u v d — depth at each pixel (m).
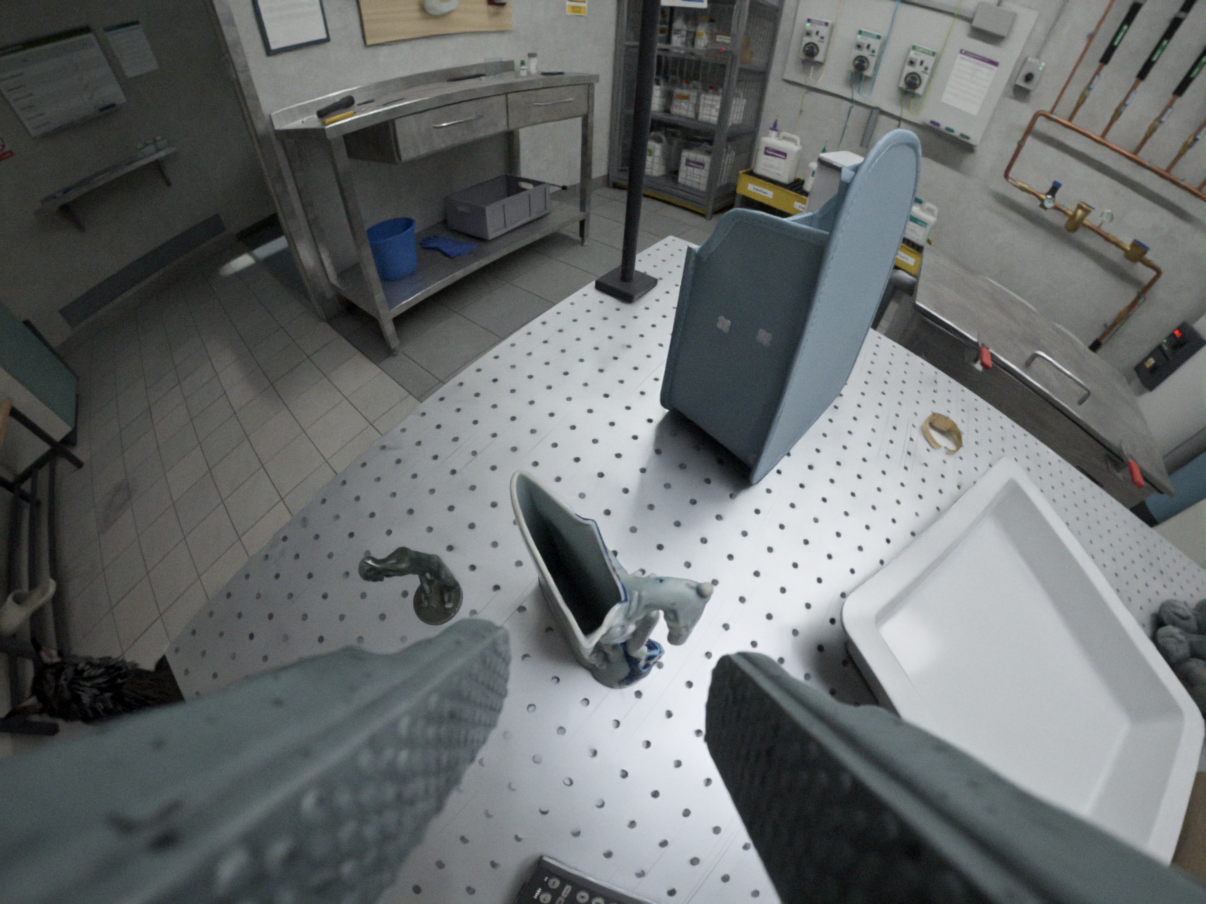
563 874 0.177
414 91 1.155
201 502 1.108
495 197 1.897
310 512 0.330
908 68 1.338
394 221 1.479
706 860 0.194
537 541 0.242
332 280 1.549
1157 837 0.113
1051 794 0.178
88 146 1.222
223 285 2.000
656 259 0.595
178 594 0.910
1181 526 0.881
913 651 0.266
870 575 0.317
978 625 0.274
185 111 1.562
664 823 0.210
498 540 0.329
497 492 0.354
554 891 0.169
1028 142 1.223
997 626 0.271
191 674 0.229
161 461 1.195
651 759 0.237
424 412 0.403
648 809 0.216
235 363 1.533
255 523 1.090
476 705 0.066
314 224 1.327
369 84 1.137
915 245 1.803
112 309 1.819
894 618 0.284
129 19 1.016
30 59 0.780
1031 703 0.225
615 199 2.540
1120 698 0.207
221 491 1.142
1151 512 1.096
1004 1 0.896
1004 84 1.123
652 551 0.329
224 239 2.322
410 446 0.378
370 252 1.187
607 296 0.527
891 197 0.222
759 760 0.053
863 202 0.190
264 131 0.974
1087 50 0.805
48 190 1.159
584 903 0.165
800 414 0.343
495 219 1.662
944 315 0.642
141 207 1.675
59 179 1.181
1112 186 1.046
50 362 1.164
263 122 0.951
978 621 0.276
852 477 0.377
